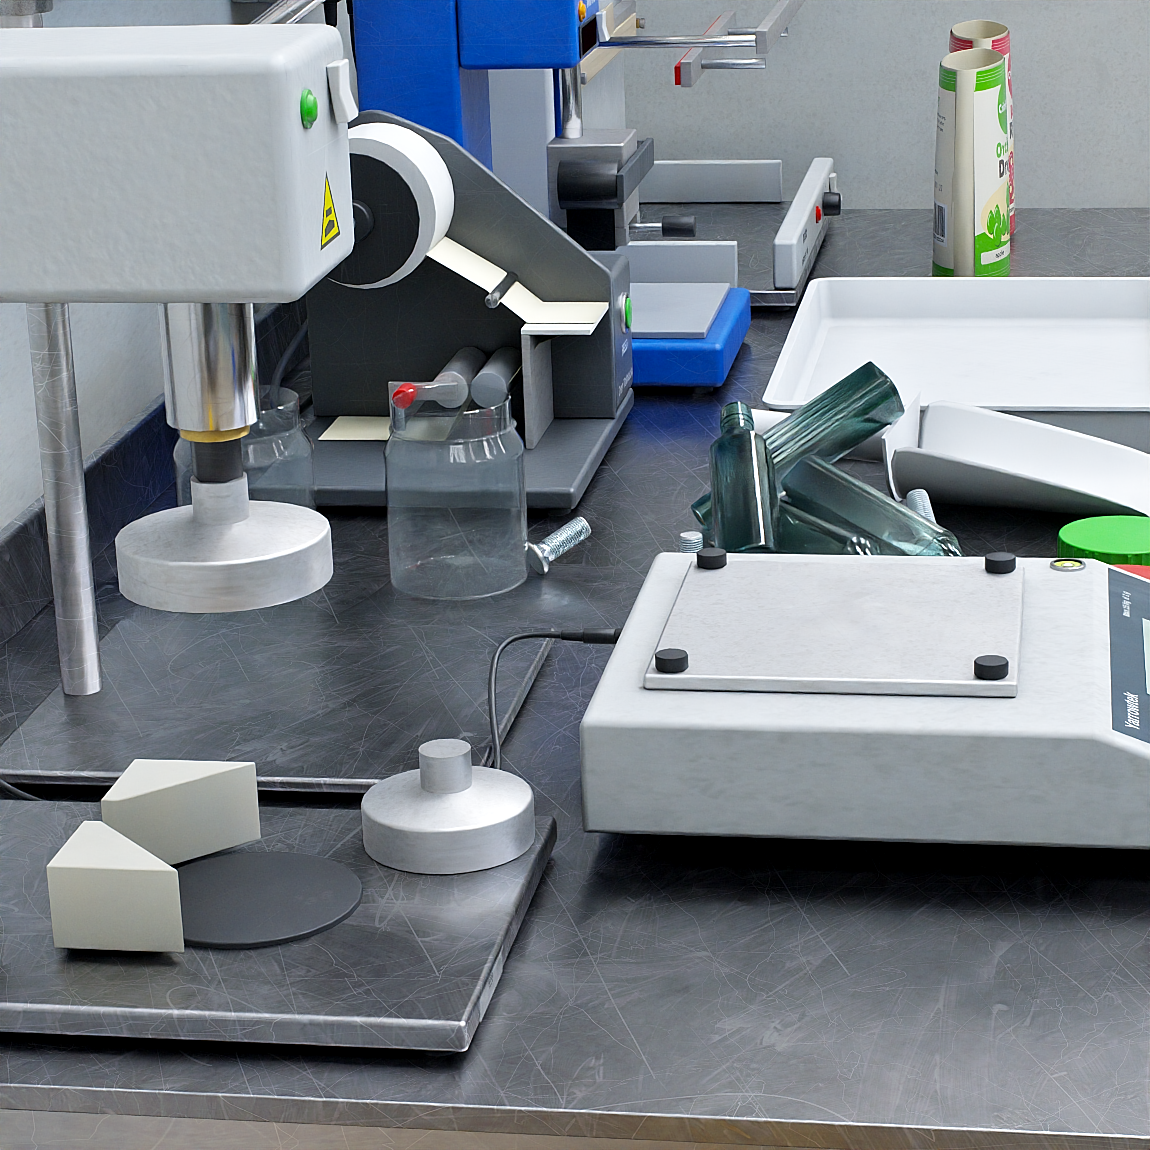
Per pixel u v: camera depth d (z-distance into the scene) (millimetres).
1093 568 1540
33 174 1168
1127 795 1322
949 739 1328
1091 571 1535
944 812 1339
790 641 1423
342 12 2768
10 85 1159
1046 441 1935
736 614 1464
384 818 1336
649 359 2209
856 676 1372
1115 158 2893
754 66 2499
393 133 2010
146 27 1233
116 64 1151
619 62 2789
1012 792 1330
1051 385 2190
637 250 2466
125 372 2148
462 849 1326
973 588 1490
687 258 2462
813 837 1354
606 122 2717
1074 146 2896
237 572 1215
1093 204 2910
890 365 2266
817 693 1375
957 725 1329
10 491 1918
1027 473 1932
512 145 2456
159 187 1162
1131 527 1800
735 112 2940
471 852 1328
